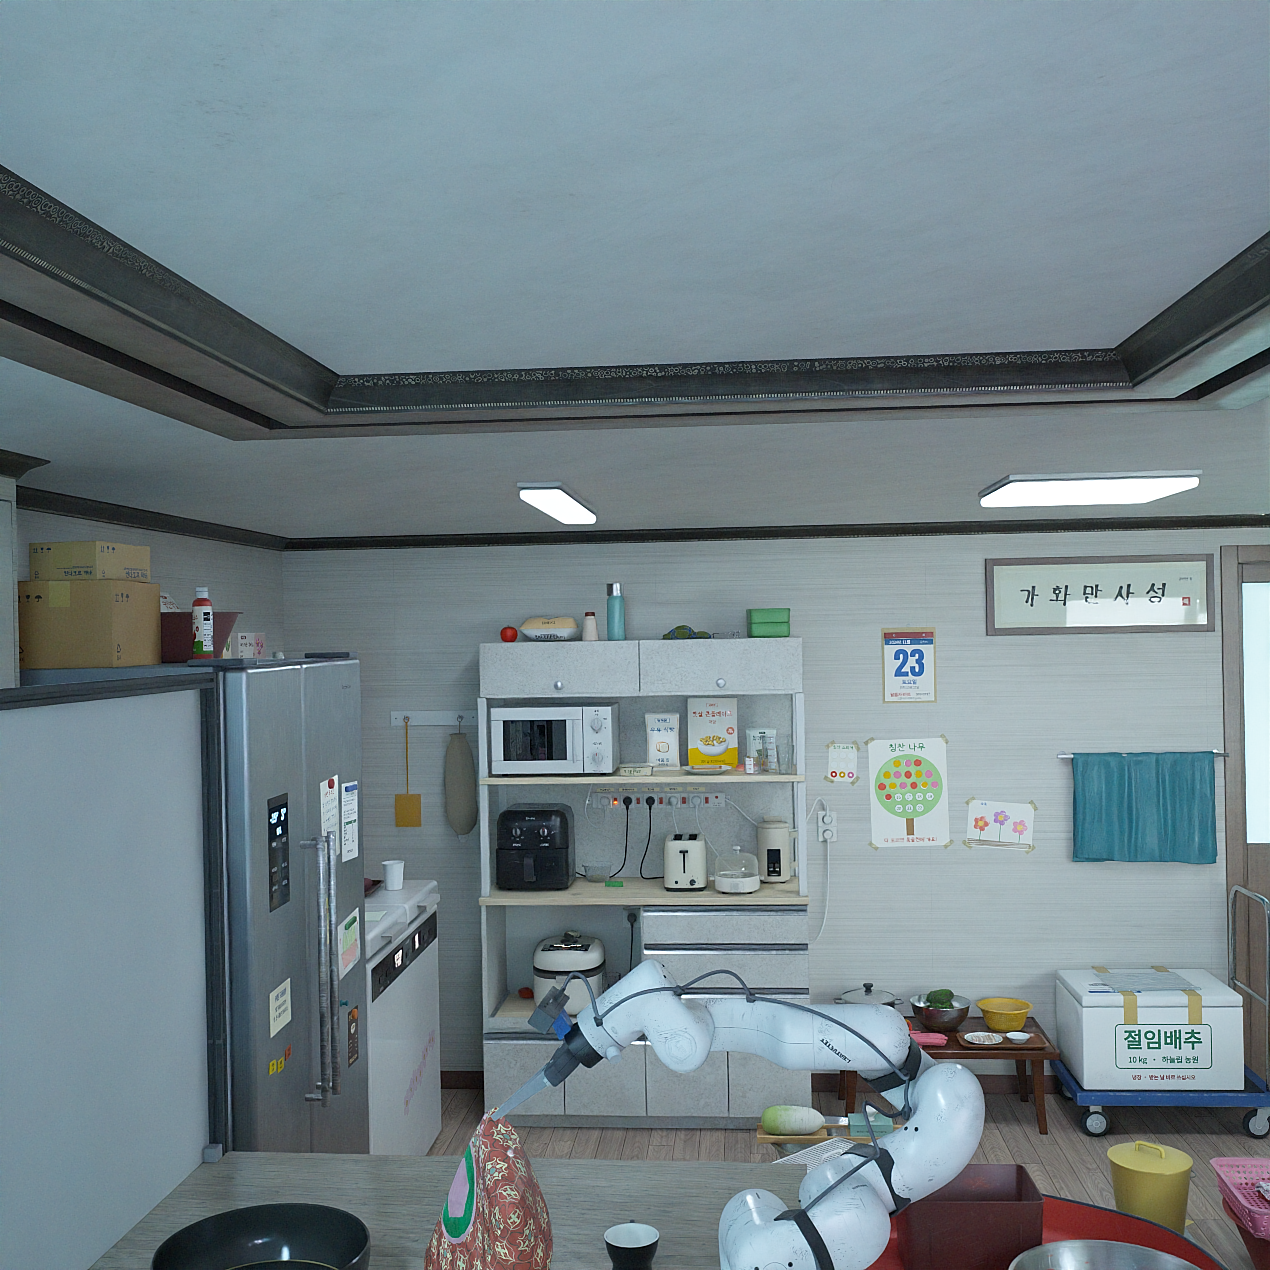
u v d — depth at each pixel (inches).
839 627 215.38
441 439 110.97
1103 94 45.96
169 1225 96.44
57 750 87.36
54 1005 86.43
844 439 115.60
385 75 43.26
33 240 55.18
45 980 85.43
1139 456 131.72
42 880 85.30
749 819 214.52
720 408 94.69
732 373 91.53
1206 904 210.97
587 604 218.62
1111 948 212.16
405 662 221.08
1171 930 211.41
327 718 143.23
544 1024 72.45
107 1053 93.06
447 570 220.45
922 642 214.02
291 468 128.36
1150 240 63.81
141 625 130.37
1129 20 40.32
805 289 71.86
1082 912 212.50
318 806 139.68
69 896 88.49
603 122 47.63
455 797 216.66
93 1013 91.28
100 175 52.09
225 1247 89.69
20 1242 82.10
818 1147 170.96
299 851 133.51
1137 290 73.47
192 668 120.93
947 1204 150.97
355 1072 150.90
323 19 39.24
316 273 66.81
